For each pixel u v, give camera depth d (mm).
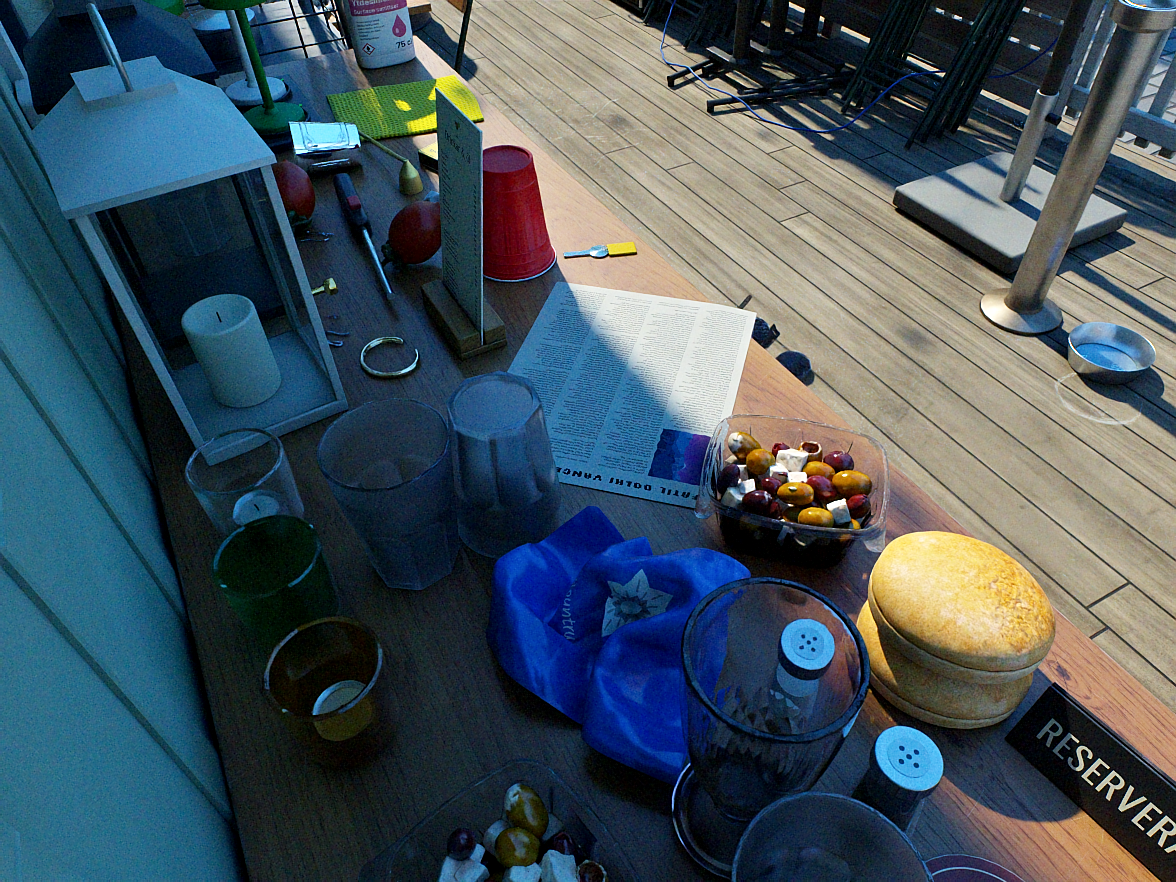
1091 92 1886
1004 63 3022
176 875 391
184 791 456
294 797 516
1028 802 504
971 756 524
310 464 717
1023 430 1985
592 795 512
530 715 550
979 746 528
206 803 490
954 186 2653
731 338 823
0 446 388
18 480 393
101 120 552
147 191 559
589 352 813
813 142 3050
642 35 3834
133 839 355
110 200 550
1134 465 1898
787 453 640
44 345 550
